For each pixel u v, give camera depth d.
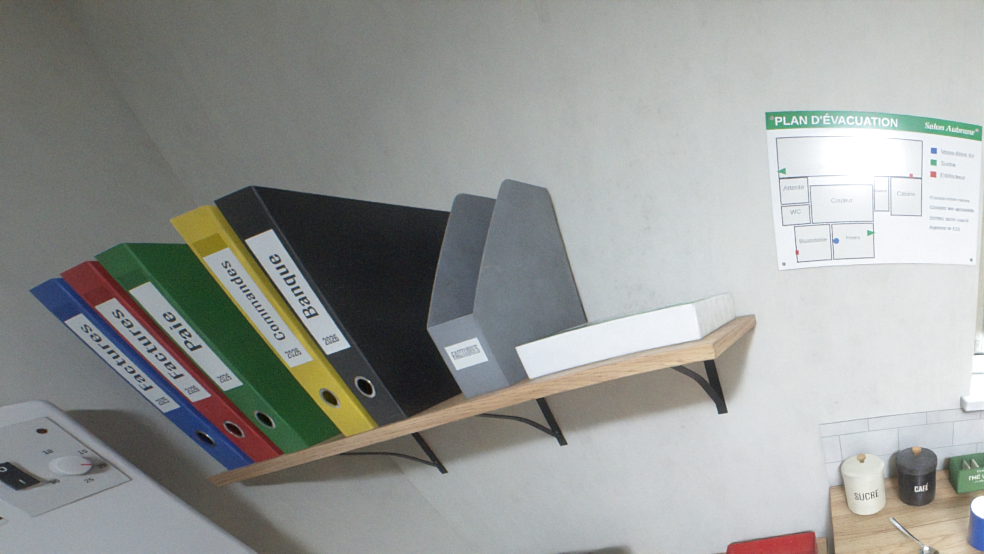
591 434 0.594
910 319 0.694
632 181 0.373
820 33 0.323
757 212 0.483
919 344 0.733
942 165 0.514
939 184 0.536
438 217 0.237
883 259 0.600
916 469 0.752
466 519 0.551
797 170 0.457
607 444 0.622
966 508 0.817
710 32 0.276
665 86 0.304
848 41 0.341
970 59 0.396
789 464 0.812
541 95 0.237
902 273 0.630
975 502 0.698
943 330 0.729
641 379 0.578
